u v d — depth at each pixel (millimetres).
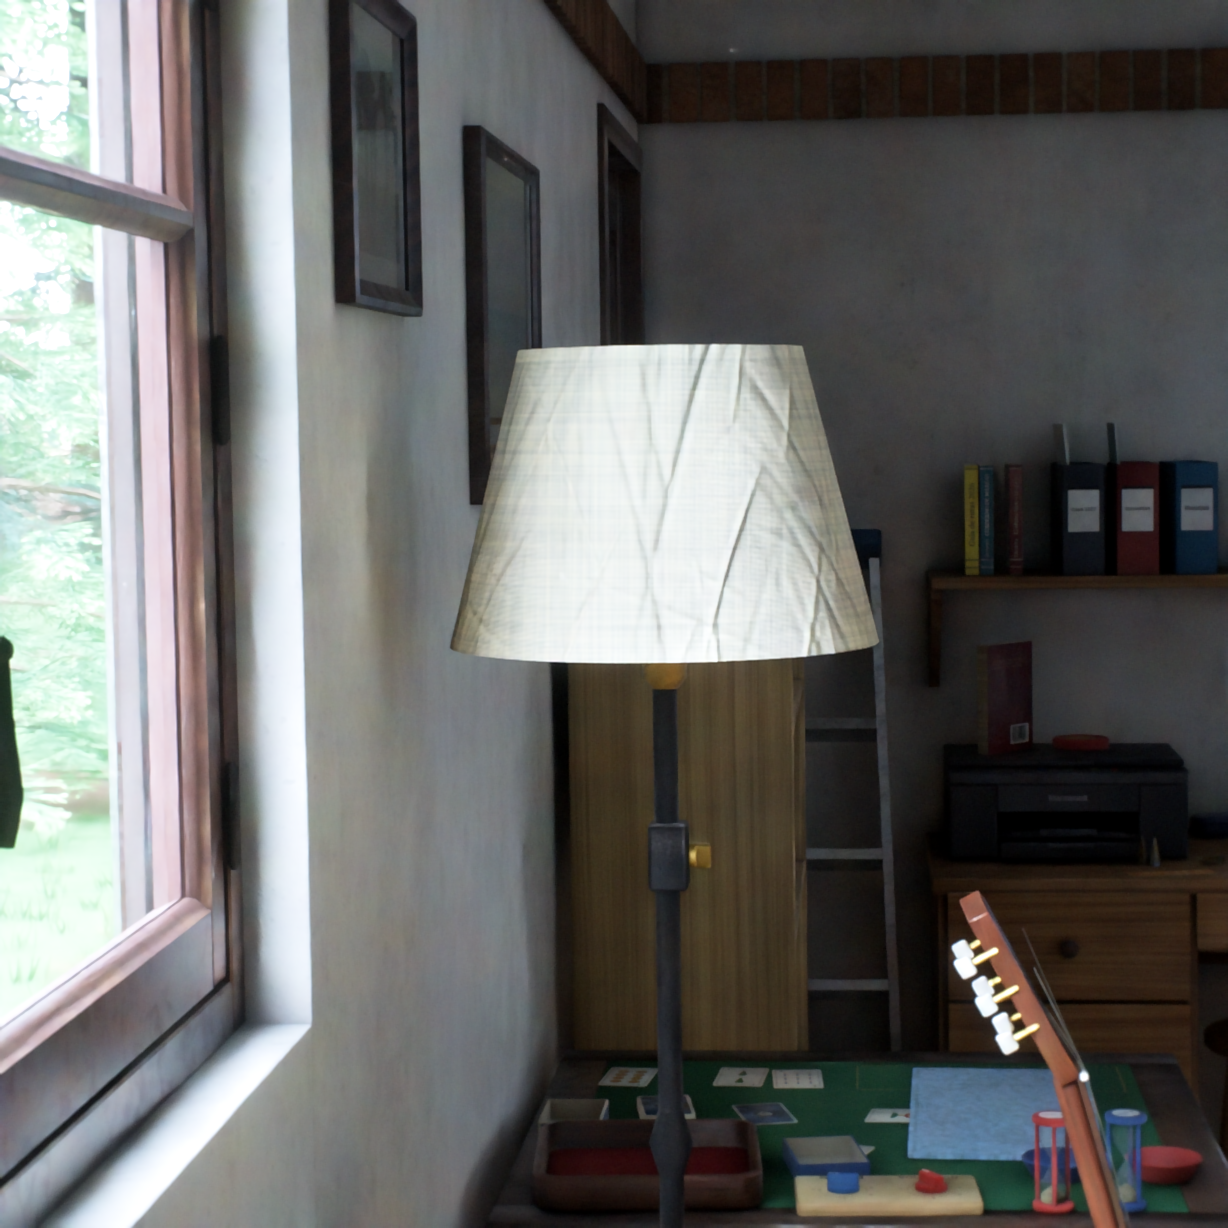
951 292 5294
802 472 2388
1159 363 5270
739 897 3756
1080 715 5330
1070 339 5281
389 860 2468
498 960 3193
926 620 5343
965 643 5339
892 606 5346
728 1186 2902
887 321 5309
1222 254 5246
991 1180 3009
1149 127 5241
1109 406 5284
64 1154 1639
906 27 5266
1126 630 5311
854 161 5292
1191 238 5248
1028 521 5312
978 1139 3159
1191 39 5222
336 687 2227
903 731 5362
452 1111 2829
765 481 2356
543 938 3641
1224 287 5250
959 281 5291
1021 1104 3314
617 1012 3782
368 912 2361
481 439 2988
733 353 2365
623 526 2328
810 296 5318
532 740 3540
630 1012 3780
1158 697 5315
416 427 2640
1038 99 5235
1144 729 5322
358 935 2314
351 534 2299
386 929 2449
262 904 2112
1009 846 4964
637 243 5249
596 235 4467
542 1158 2988
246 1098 1892
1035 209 5270
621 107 4961
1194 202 5243
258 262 2077
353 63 2225
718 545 2326
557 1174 3028
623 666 3747
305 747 2102
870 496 5335
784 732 3735
